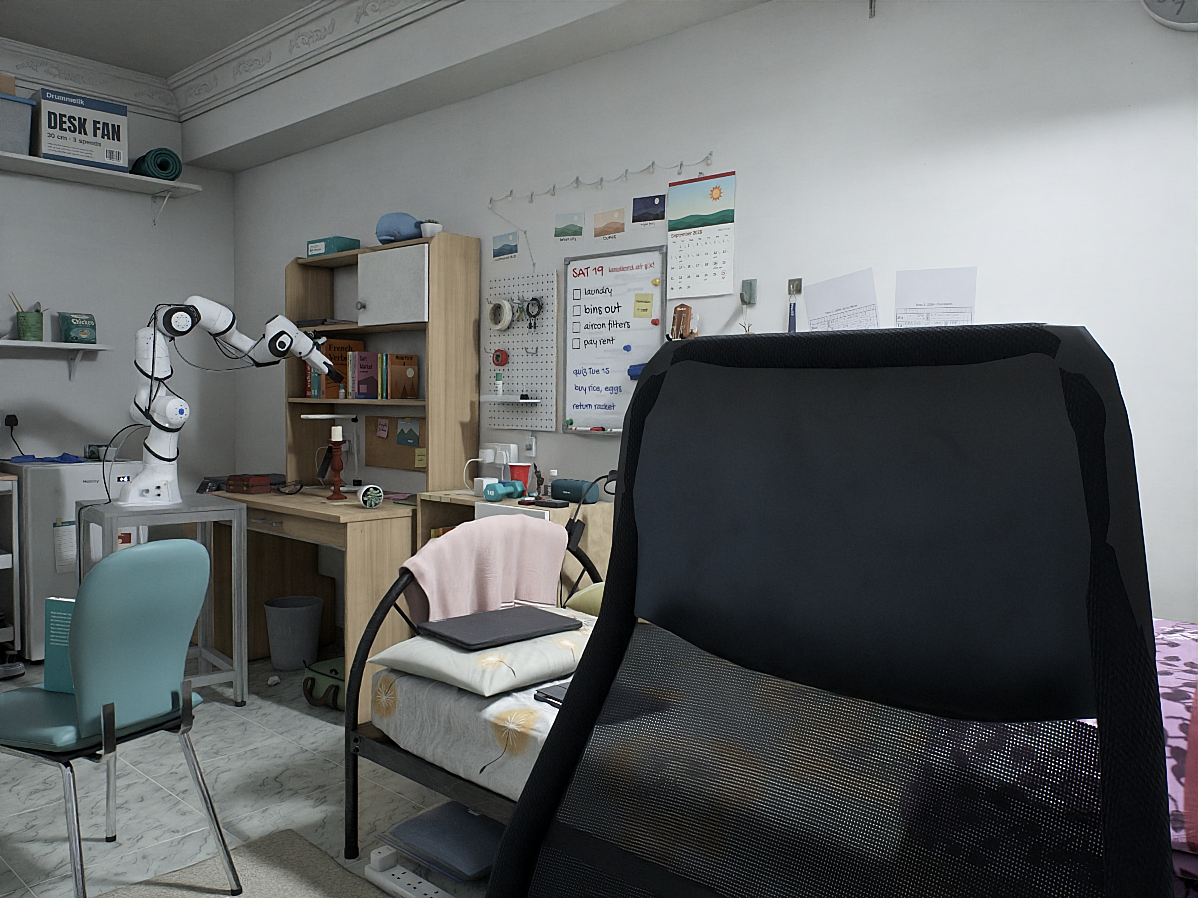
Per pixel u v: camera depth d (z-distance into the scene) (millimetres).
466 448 3550
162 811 2575
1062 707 531
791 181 2652
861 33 2496
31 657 3848
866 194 2500
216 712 3380
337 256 3882
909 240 2424
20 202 4167
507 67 3249
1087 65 2129
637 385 732
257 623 4032
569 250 3249
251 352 3693
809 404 639
